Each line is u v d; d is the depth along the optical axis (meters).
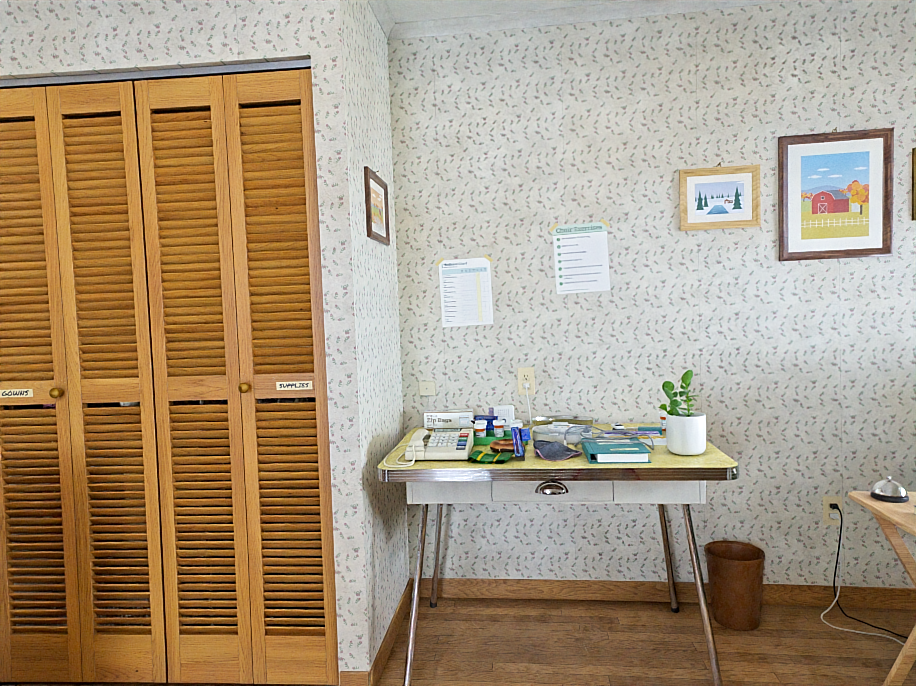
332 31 1.958
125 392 2.124
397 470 1.960
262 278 2.058
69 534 2.169
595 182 2.574
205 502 2.121
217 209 2.058
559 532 2.658
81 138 2.101
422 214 2.657
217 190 2.054
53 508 2.309
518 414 2.654
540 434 2.261
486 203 2.626
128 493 2.143
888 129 2.430
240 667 2.124
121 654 2.169
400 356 2.693
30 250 2.150
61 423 2.153
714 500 2.583
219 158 2.049
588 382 2.615
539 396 2.640
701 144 2.522
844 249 2.477
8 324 2.161
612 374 2.603
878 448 2.506
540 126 2.587
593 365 2.610
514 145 2.602
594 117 2.562
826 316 2.503
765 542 2.569
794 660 2.179
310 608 2.669
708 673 2.113
